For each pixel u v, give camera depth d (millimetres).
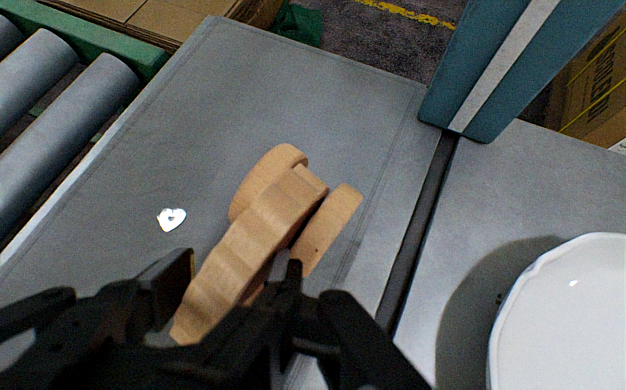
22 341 243
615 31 1001
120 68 366
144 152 310
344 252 270
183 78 348
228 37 373
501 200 290
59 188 296
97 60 362
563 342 233
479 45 229
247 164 305
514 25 206
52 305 94
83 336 71
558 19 194
